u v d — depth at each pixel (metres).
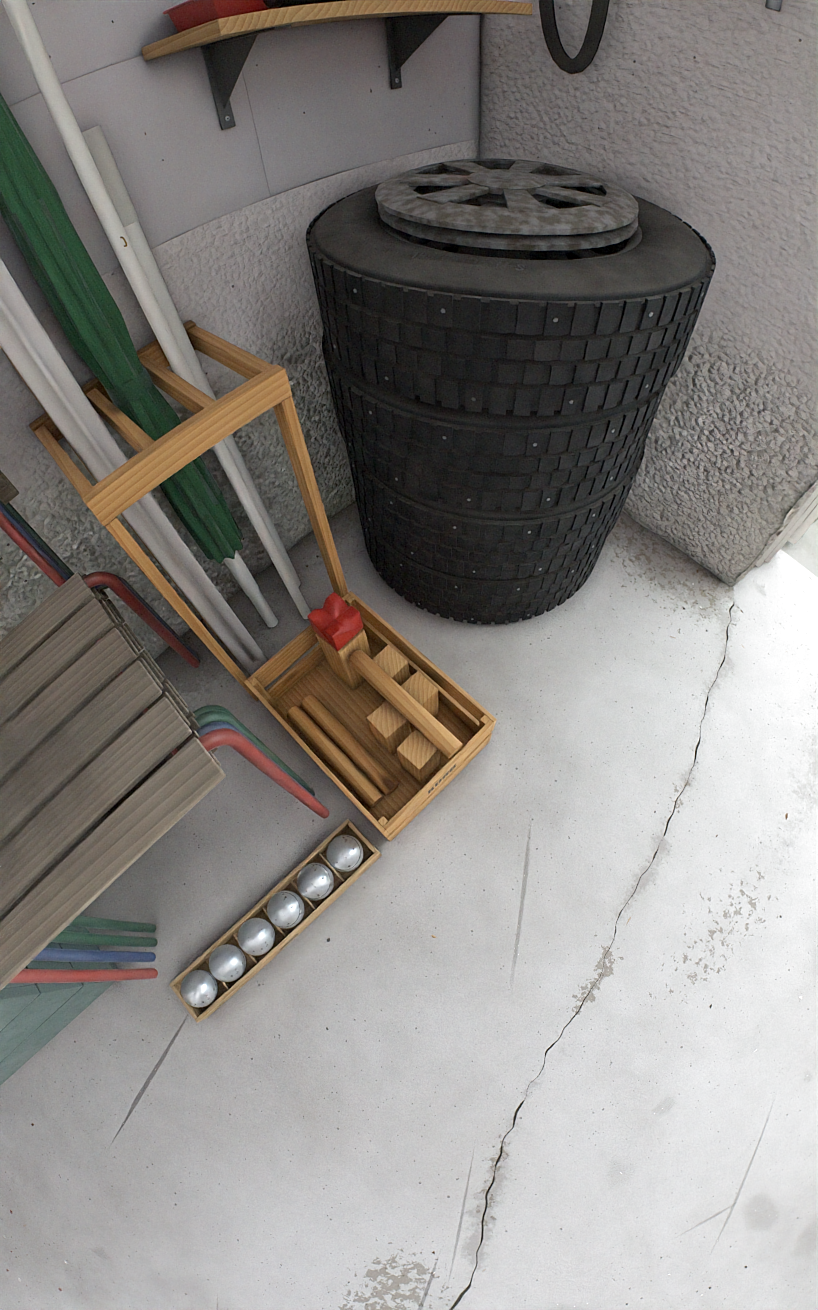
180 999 0.838
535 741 1.059
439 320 0.528
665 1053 0.779
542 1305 0.576
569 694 1.097
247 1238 0.665
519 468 0.720
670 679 1.096
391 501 0.896
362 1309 0.593
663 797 0.988
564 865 0.949
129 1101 0.787
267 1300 0.601
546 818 0.991
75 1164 0.719
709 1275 0.557
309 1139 0.758
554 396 0.598
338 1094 0.795
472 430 0.666
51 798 0.532
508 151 0.759
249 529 1.167
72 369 0.628
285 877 0.931
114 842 0.473
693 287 0.501
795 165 0.455
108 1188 0.700
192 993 0.811
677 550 1.243
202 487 0.819
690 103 0.481
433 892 0.947
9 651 0.583
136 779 0.502
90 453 0.618
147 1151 0.742
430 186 0.609
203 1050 0.835
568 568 1.030
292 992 0.880
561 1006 0.839
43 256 0.436
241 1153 0.746
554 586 1.065
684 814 0.969
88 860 0.466
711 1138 0.693
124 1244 0.643
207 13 0.300
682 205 0.636
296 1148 0.750
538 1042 0.815
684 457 1.037
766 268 0.617
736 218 0.590
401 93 0.605
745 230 0.594
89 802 0.492
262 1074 0.814
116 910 0.957
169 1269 0.624
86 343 0.546
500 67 0.611
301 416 1.039
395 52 0.527
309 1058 0.826
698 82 0.445
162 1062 0.824
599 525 0.914
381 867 0.974
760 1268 0.541
